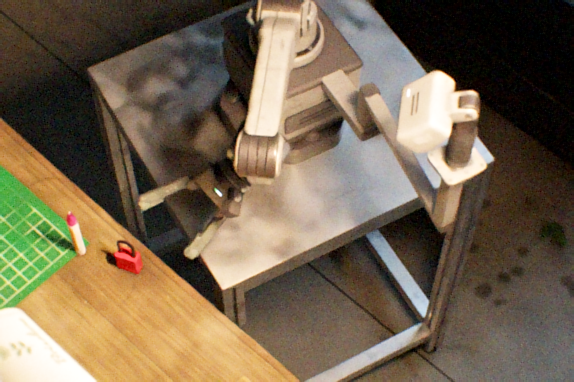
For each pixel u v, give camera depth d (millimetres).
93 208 2087
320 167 2158
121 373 1926
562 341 2931
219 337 1961
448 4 3012
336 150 2177
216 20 2335
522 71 2975
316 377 2734
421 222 3108
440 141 1502
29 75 3354
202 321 1975
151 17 3463
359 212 2110
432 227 3101
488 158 2170
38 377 1206
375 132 1952
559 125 3012
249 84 2076
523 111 3088
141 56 2288
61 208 2087
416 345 2810
